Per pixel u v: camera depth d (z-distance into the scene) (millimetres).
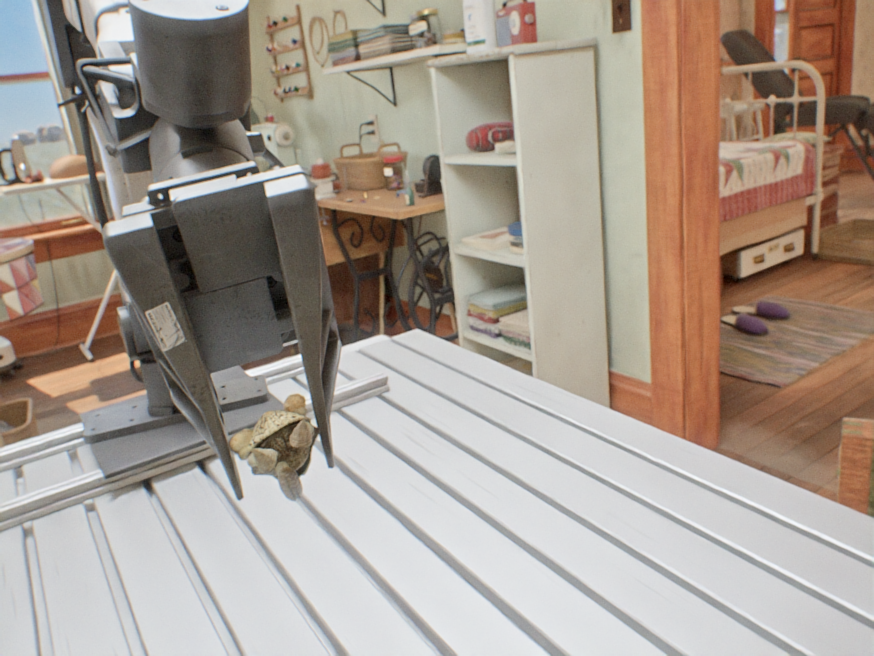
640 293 2143
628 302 2193
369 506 646
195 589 564
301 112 3817
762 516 566
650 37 1869
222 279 345
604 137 2110
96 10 498
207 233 326
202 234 326
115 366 3659
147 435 782
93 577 594
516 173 2394
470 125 2265
